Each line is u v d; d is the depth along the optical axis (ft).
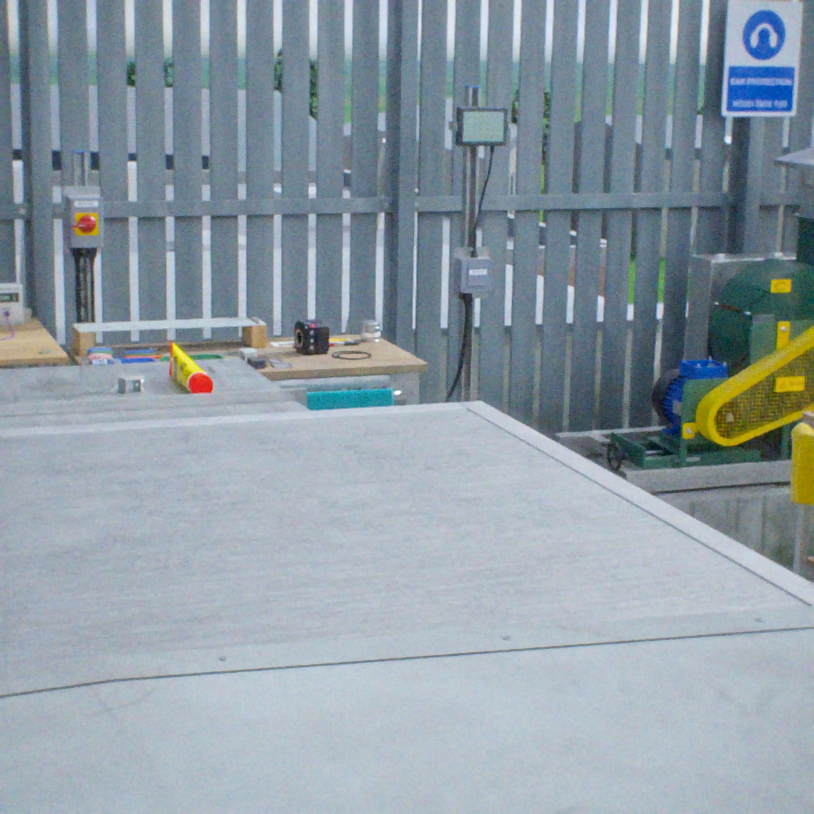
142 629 5.346
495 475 7.281
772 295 18.198
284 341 17.081
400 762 3.510
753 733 3.762
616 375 20.306
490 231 19.369
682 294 20.376
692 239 21.385
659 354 22.582
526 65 19.092
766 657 4.253
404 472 7.302
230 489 6.981
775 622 4.510
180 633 5.317
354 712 3.761
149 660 3.995
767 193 20.365
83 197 16.533
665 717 3.827
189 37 17.765
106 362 10.844
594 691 3.962
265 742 3.574
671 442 17.837
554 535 6.429
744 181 20.065
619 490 7.055
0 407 10.178
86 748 3.517
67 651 5.146
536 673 4.058
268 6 17.976
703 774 3.530
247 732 3.621
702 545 6.338
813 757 3.648
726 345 18.650
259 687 3.878
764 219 20.539
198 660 4.011
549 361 19.967
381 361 16.148
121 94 17.653
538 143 19.340
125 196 17.889
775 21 19.683
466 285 18.175
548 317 19.843
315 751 3.542
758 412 17.572
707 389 17.309
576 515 6.701
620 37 19.405
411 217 18.695
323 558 6.096
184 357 11.135
